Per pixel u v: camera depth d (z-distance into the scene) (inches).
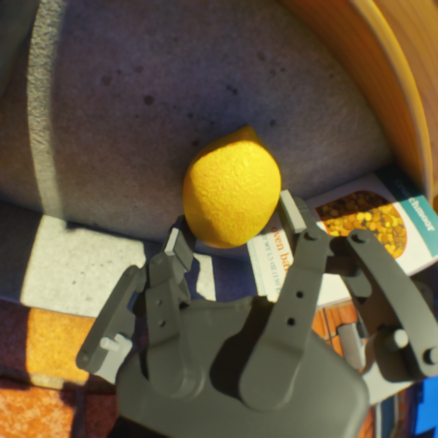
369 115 3.31
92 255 6.18
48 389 3.64
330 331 12.41
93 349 2.42
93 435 3.34
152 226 7.02
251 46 2.45
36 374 3.78
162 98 3.24
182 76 2.91
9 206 5.09
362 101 3.05
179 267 3.93
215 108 3.48
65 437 2.81
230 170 2.86
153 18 1.99
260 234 6.56
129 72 2.73
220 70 2.84
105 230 7.06
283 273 5.39
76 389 4.24
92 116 3.34
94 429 3.51
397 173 4.27
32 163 4.02
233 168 2.85
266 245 6.21
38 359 3.98
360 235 2.13
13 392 2.81
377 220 4.27
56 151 3.89
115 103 3.20
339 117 3.50
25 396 2.99
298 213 3.14
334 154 4.45
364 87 2.43
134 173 4.80
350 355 11.98
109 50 2.33
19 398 2.81
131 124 3.64
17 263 4.48
